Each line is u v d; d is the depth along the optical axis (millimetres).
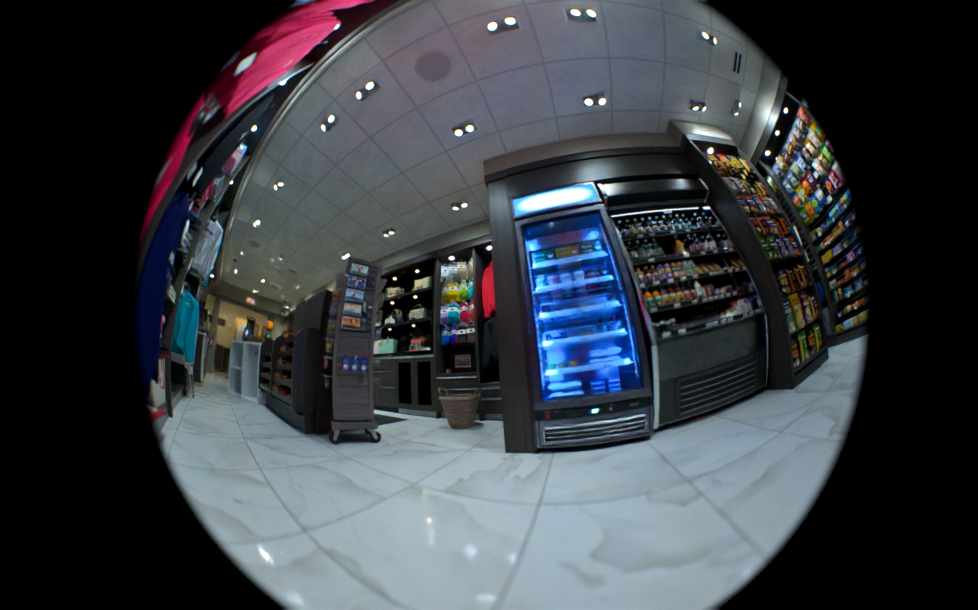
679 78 771
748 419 600
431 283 3487
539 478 852
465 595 187
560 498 640
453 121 1586
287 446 798
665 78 849
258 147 769
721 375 944
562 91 1291
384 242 3343
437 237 3383
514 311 1531
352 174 1912
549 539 401
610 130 1648
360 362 1433
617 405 1127
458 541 408
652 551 219
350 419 1271
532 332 1417
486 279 3091
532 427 1271
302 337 1336
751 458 317
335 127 1258
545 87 1266
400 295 3389
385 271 3600
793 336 580
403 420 2341
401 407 2801
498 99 1398
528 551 356
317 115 1034
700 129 1150
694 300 1247
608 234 1429
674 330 1121
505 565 303
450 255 3309
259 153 897
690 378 1040
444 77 1112
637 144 1562
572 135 1780
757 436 408
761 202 880
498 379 2913
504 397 1385
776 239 746
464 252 3266
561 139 1842
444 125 1615
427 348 3072
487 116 1573
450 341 3033
